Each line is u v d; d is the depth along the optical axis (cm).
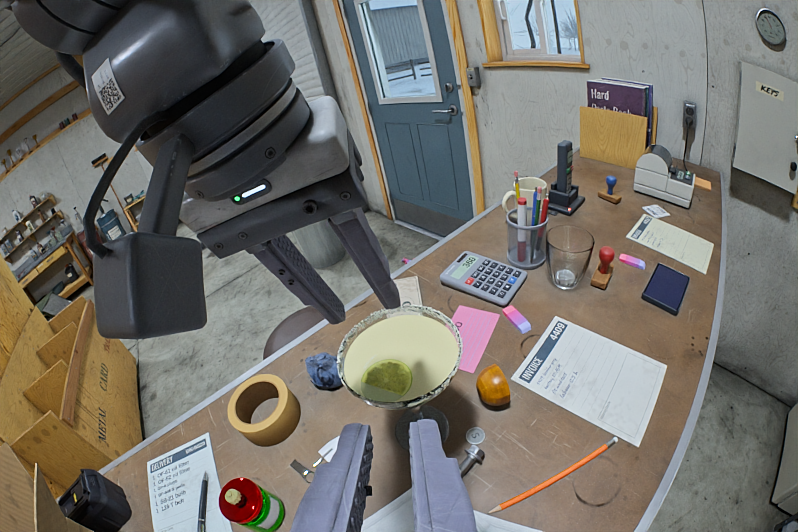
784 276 59.5
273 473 38.3
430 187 230.4
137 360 212.4
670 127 84.9
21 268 314.6
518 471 32.1
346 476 8.5
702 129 73.3
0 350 86.6
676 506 67.4
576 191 73.4
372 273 19.2
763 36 29.0
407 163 235.7
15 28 102.8
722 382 94.7
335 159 11.6
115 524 29.2
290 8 221.8
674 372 33.8
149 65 6.3
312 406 46.7
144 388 185.4
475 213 206.7
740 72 43.9
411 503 32.1
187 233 420.0
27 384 99.0
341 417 44.2
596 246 60.5
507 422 37.8
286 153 11.1
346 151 12.1
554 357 43.2
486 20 123.2
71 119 316.8
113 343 180.8
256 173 10.5
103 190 5.7
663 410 30.6
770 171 49.9
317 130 10.9
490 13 122.9
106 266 5.8
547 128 133.9
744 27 34.7
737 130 56.9
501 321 51.8
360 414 44.0
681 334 37.9
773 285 65.7
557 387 39.2
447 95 170.5
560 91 117.2
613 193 72.6
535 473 31.2
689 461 78.1
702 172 75.8
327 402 46.8
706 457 74.7
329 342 57.0
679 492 71.0
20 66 172.7
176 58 6.4
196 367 193.9
